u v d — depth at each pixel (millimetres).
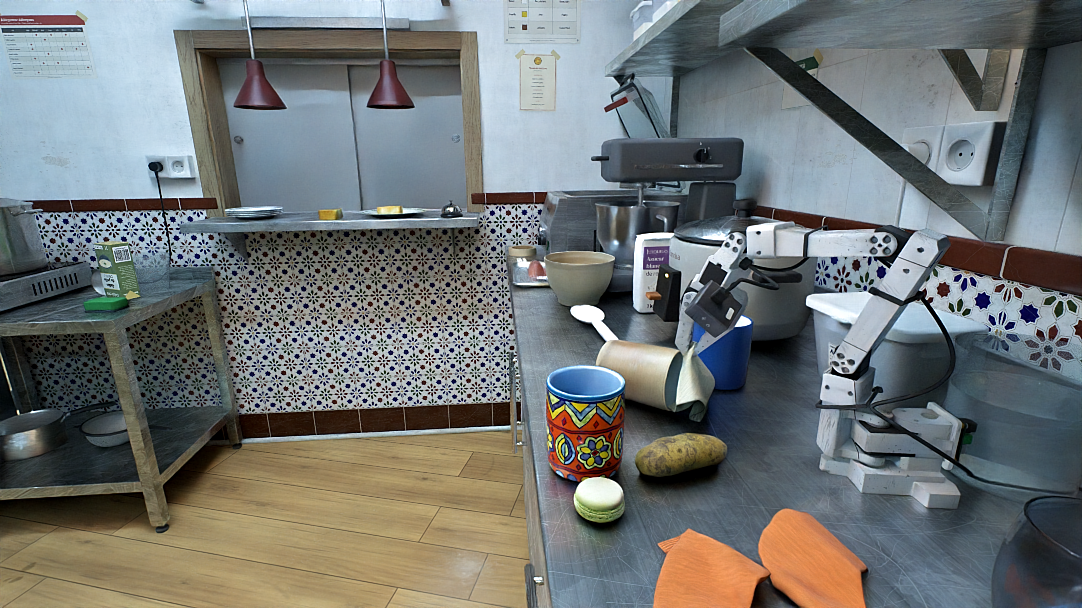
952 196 678
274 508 1860
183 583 1530
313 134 2127
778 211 1244
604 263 1111
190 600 1470
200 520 1802
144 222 2034
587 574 407
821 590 385
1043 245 653
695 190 1321
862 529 453
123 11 1846
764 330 864
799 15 477
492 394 2347
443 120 2174
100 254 1677
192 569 1583
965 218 688
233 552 1650
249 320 2170
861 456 511
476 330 2260
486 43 1967
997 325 714
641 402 671
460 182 2247
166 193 2018
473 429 2363
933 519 465
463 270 2185
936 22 508
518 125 2055
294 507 1864
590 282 1114
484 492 1936
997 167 678
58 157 1954
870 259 953
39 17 1829
